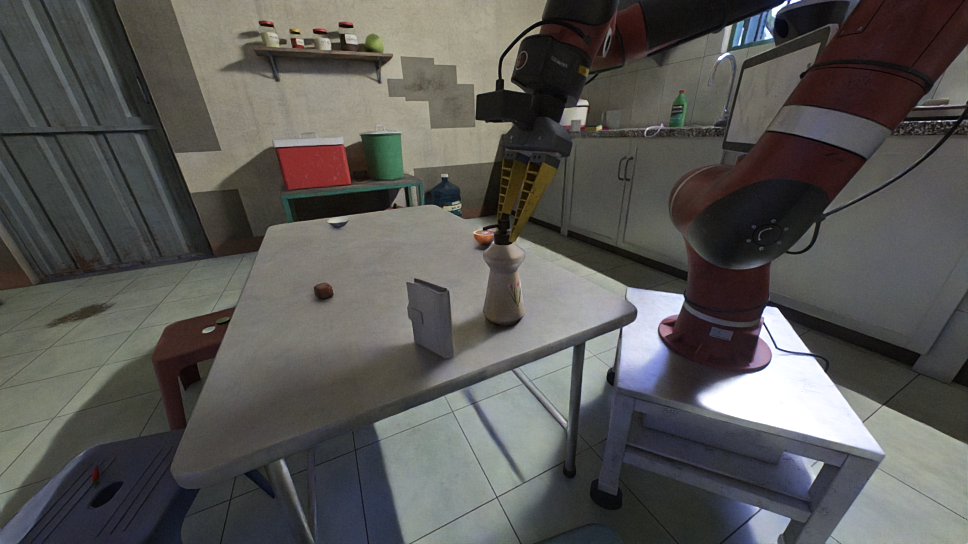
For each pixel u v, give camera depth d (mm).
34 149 2008
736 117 629
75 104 2020
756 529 708
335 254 912
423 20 2574
